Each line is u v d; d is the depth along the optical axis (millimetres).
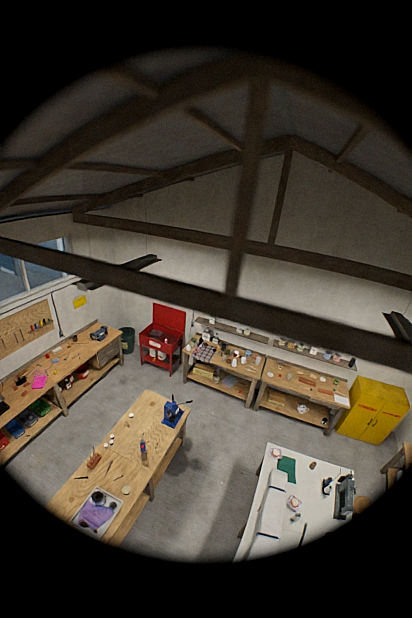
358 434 3709
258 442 3706
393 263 2923
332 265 2444
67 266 1680
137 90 879
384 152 1246
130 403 4160
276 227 2522
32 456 2987
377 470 3226
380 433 3524
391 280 2253
